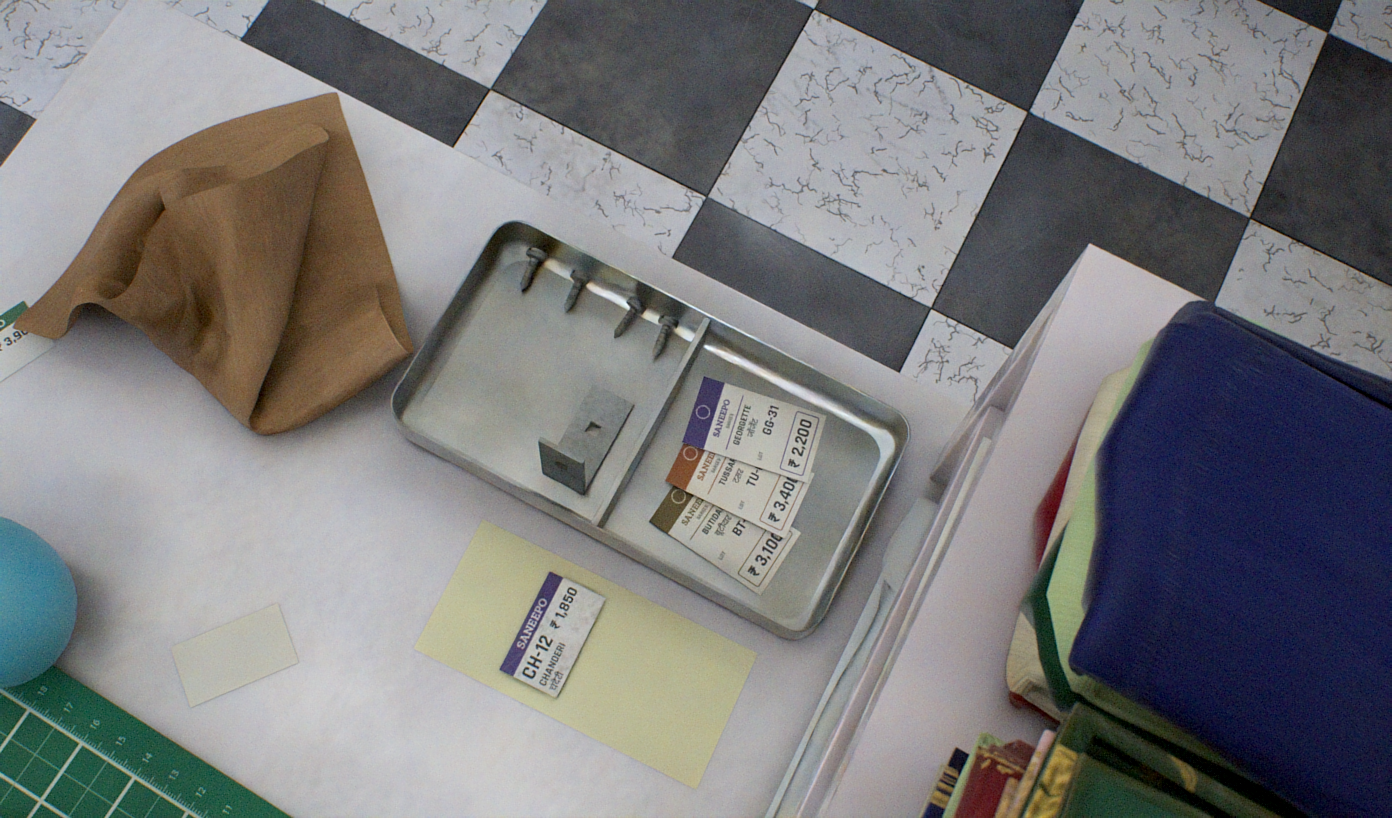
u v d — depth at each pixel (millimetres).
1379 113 1551
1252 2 1587
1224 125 1535
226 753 580
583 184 1470
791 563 616
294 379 614
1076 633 340
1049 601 364
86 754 575
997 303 1455
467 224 660
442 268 652
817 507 625
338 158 665
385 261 650
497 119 1488
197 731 582
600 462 621
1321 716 336
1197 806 285
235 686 588
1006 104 1528
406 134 672
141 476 614
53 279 640
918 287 1455
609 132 1491
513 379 635
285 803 576
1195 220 1497
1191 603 340
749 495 621
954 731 400
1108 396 404
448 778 582
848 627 611
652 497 622
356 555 609
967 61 1542
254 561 605
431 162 669
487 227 660
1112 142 1521
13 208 650
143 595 598
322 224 652
